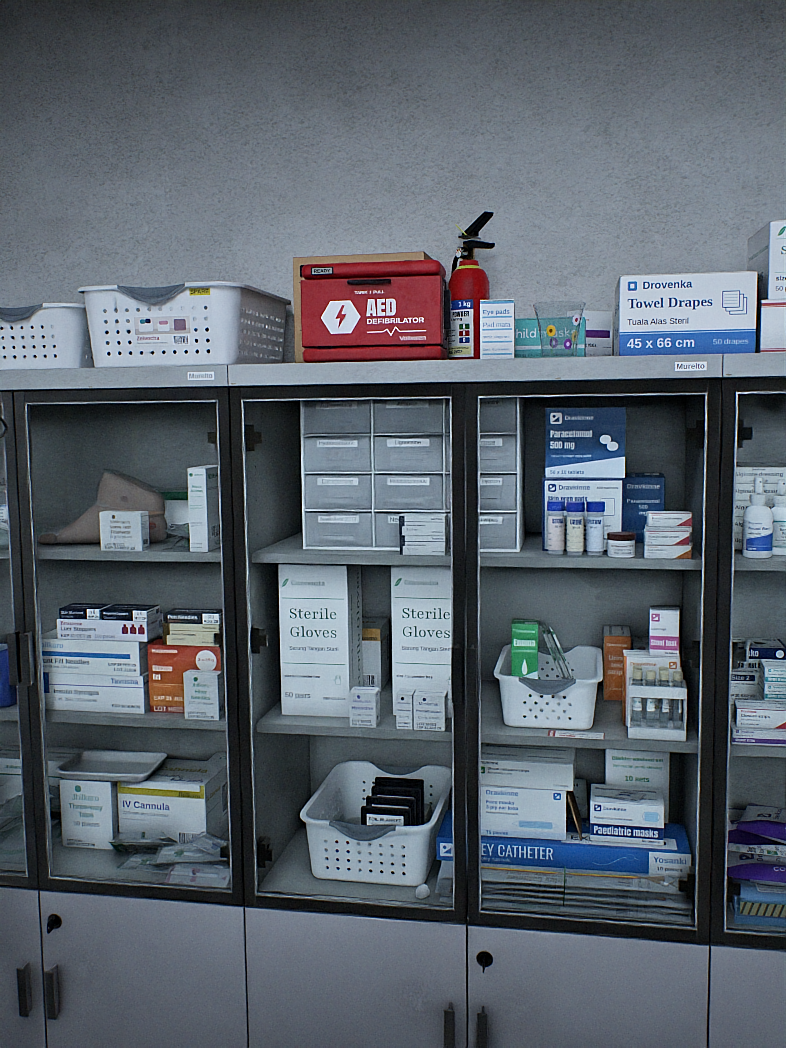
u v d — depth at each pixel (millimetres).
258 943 1960
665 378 1715
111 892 2008
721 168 2071
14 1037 2085
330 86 2200
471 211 2172
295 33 2202
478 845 1858
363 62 2181
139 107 2284
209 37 2237
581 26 2092
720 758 1760
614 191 2114
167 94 2269
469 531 1799
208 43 2239
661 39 2066
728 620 1732
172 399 1876
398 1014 1922
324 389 1821
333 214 2228
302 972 1950
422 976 1905
